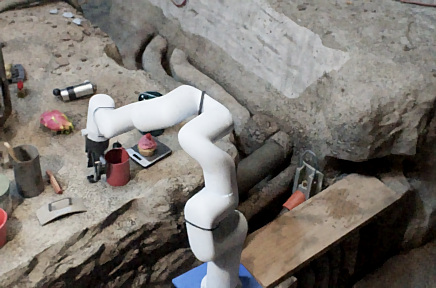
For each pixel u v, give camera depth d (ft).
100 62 8.843
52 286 6.772
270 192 10.018
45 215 6.816
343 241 9.787
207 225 5.749
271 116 10.711
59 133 7.867
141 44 12.285
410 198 10.261
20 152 6.973
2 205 6.652
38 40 9.153
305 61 9.982
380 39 9.600
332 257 9.505
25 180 6.886
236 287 6.619
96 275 7.272
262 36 10.578
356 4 10.200
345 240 9.743
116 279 7.547
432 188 10.598
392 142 9.648
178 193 7.024
